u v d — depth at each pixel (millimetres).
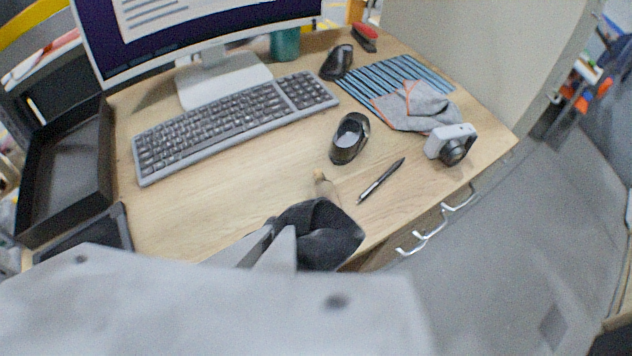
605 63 1380
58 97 611
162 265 80
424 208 443
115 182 425
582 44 484
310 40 749
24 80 439
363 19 2623
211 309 58
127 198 409
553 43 399
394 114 564
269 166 470
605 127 1701
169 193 424
